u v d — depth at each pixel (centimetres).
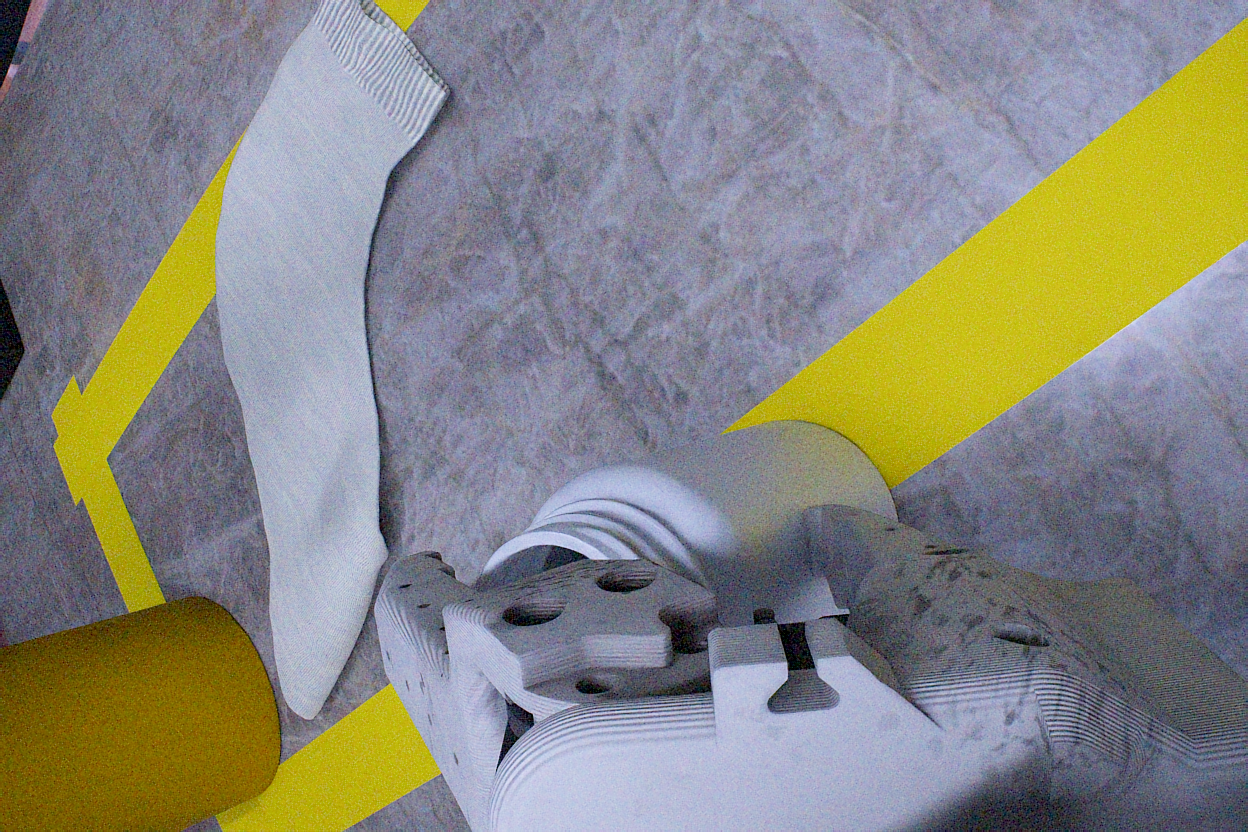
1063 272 17.6
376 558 27.8
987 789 6.7
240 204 31.0
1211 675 7.7
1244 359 16.0
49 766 26.2
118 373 37.1
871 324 19.9
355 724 30.6
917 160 19.0
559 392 24.7
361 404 28.5
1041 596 8.9
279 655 30.7
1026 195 17.9
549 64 23.9
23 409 42.7
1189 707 7.3
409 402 27.7
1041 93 17.5
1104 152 17.0
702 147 21.8
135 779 28.3
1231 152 15.7
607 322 23.6
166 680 30.3
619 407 23.7
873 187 19.6
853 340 20.2
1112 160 16.9
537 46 24.1
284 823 33.6
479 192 25.6
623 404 23.6
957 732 6.7
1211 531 16.5
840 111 19.8
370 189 27.3
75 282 38.7
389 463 28.4
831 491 17.7
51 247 39.8
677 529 14.7
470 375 26.3
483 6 24.9
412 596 13.4
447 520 27.3
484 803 10.1
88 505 39.6
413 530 28.1
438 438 27.2
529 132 24.4
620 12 22.6
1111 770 6.3
